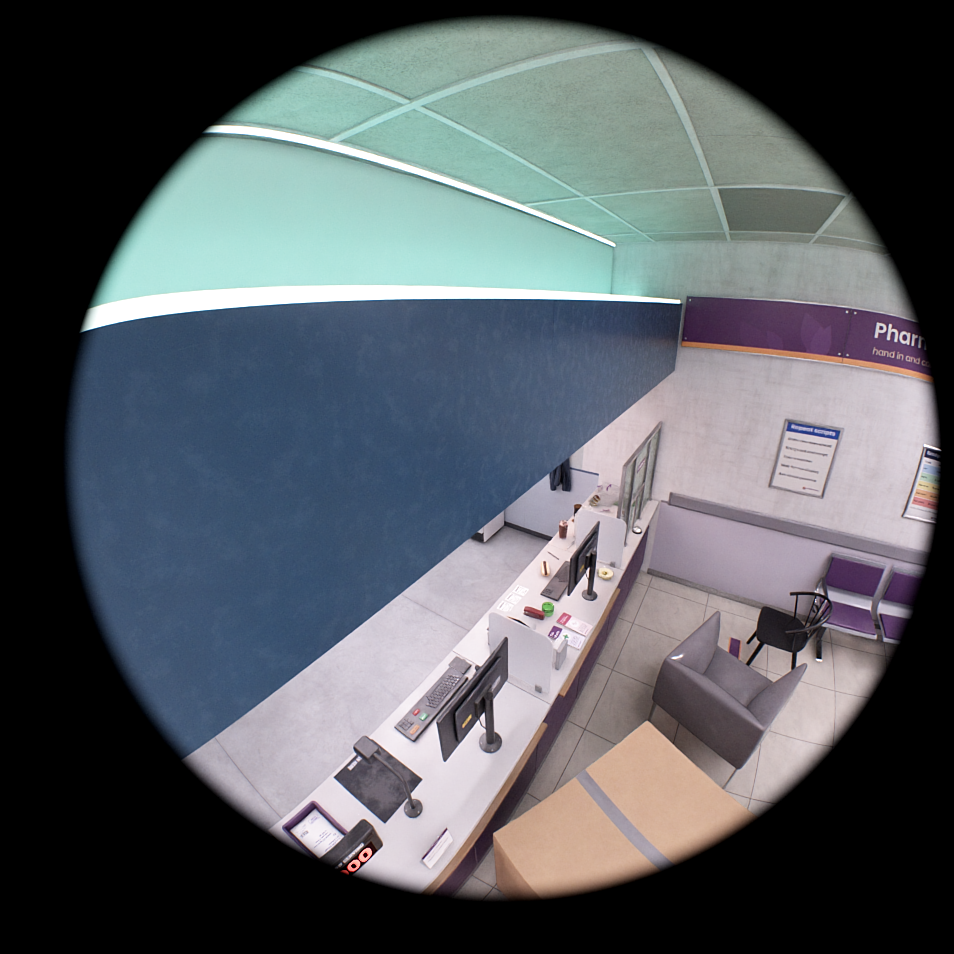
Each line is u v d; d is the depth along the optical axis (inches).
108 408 13.30
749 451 127.22
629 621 139.55
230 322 16.99
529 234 83.35
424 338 28.27
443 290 30.16
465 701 58.11
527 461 47.07
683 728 99.90
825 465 114.66
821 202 56.66
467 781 59.75
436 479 32.72
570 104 34.93
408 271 57.15
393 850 48.67
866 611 111.82
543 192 69.01
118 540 14.33
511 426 41.95
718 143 41.30
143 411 14.57
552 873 45.74
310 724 101.77
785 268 104.30
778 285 106.94
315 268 44.66
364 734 100.16
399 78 29.11
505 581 161.61
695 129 38.33
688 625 136.17
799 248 100.30
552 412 50.54
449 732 56.60
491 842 70.79
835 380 106.19
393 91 31.45
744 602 143.98
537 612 94.71
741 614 139.27
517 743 66.15
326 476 23.48
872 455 105.77
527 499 188.04
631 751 63.77
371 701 110.10
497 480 41.68
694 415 133.82
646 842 48.90
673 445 141.35
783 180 50.54
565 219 92.82
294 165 39.02
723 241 111.16
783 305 107.43
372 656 125.90
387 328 25.20
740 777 84.39
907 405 95.55
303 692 111.53
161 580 16.20
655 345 97.58
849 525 115.29
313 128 37.27
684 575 155.32
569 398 54.60
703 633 98.25
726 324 118.24
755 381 119.46
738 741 76.08
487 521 41.58
